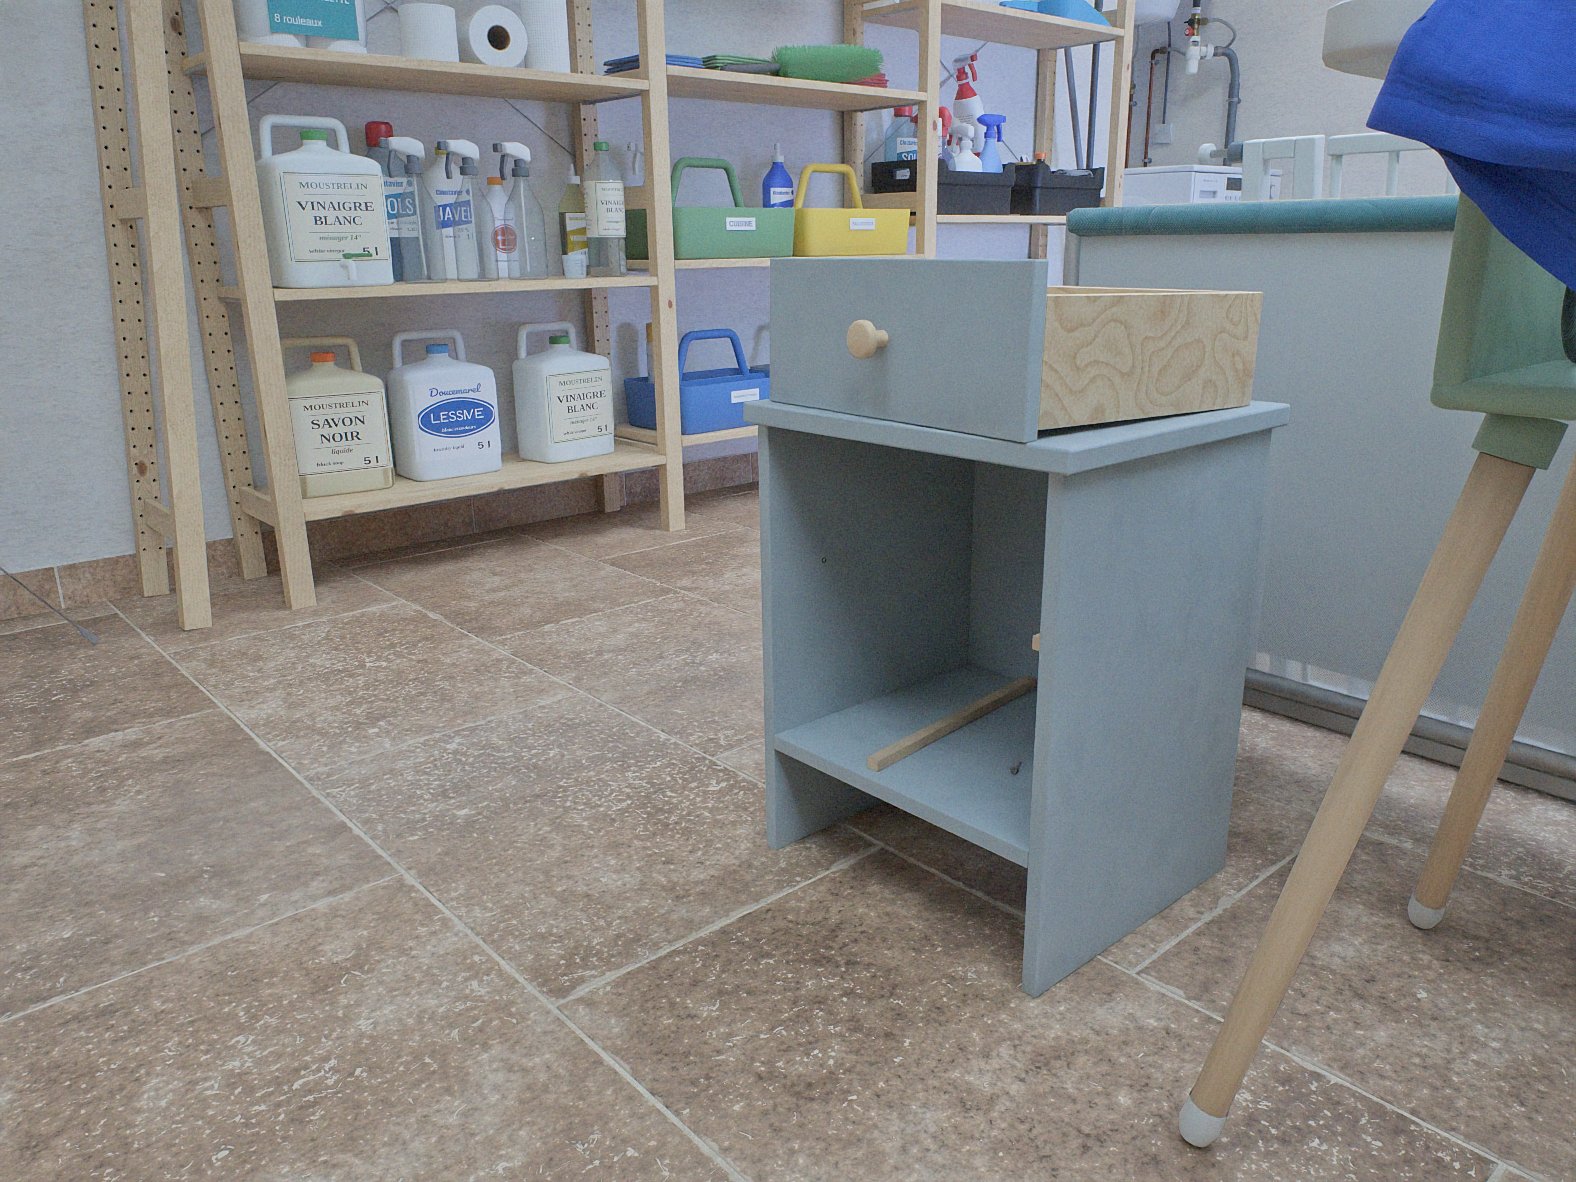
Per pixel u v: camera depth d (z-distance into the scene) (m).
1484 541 0.683
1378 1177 0.804
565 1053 0.936
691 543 2.512
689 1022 0.972
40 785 1.415
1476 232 0.637
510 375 2.613
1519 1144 0.831
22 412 2.013
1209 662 1.079
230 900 1.161
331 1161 0.829
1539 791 1.354
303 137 1.987
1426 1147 0.829
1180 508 0.985
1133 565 0.953
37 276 1.986
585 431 2.525
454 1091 0.896
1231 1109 0.868
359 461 2.203
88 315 2.048
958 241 3.501
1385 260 1.218
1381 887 1.160
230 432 2.203
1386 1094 0.881
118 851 1.258
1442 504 1.138
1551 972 1.024
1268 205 1.197
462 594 2.166
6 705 1.665
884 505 1.242
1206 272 1.271
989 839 0.998
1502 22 0.506
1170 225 1.277
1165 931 1.091
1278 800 1.341
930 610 1.331
